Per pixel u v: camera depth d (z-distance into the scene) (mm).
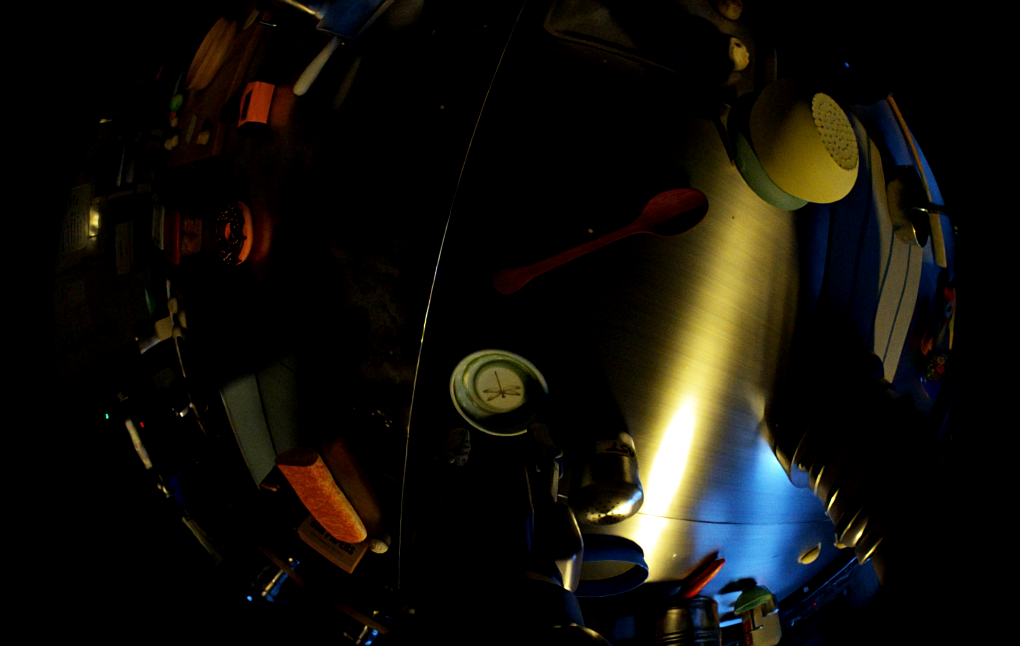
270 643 590
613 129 201
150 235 350
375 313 304
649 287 235
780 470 250
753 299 212
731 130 121
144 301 1278
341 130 247
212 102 241
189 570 620
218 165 306
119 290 891
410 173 249
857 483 87
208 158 309
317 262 304
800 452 191
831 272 171
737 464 263
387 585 1139
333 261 298
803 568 304
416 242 269
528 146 221
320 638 867
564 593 51
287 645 671
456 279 272
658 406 265
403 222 266
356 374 339
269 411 443
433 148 238
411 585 583
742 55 115
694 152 189
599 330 257
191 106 256
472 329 284
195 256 394
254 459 417
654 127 191
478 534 60
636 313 245
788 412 223
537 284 257
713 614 317
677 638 270
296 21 181
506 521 60
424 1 177
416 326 297
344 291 306
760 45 111
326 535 480
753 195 184
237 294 369
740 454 259
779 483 255
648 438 278
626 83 182
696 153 188
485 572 57
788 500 259
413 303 289
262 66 229
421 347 304
